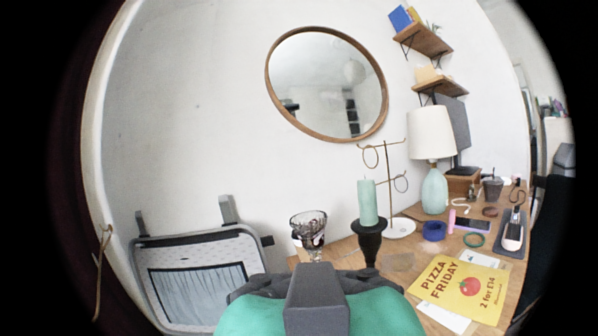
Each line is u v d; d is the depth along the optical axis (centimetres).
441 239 32.6
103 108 22.2
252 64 42.4
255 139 44.1
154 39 27.8
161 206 34.6
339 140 48.6
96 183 22.4
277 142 46.1
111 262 22.3
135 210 30.6
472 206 40.5
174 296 26.0
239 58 40.9
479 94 56.8
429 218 46.5
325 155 50.9
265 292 6.7
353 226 22.4
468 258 20.9
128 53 23.4
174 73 33.9
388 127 59.4
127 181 29.6
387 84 55.7
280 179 46.7
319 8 48.8
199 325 24.7
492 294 8.7
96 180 22.5
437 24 60.8
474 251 21.7
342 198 53.3
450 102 55.8
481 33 33.6
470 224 31.1
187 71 35.5
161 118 33.9
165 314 21.7
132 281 26.1
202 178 39.4
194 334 22.2
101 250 15.4
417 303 17.9
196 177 38.8
